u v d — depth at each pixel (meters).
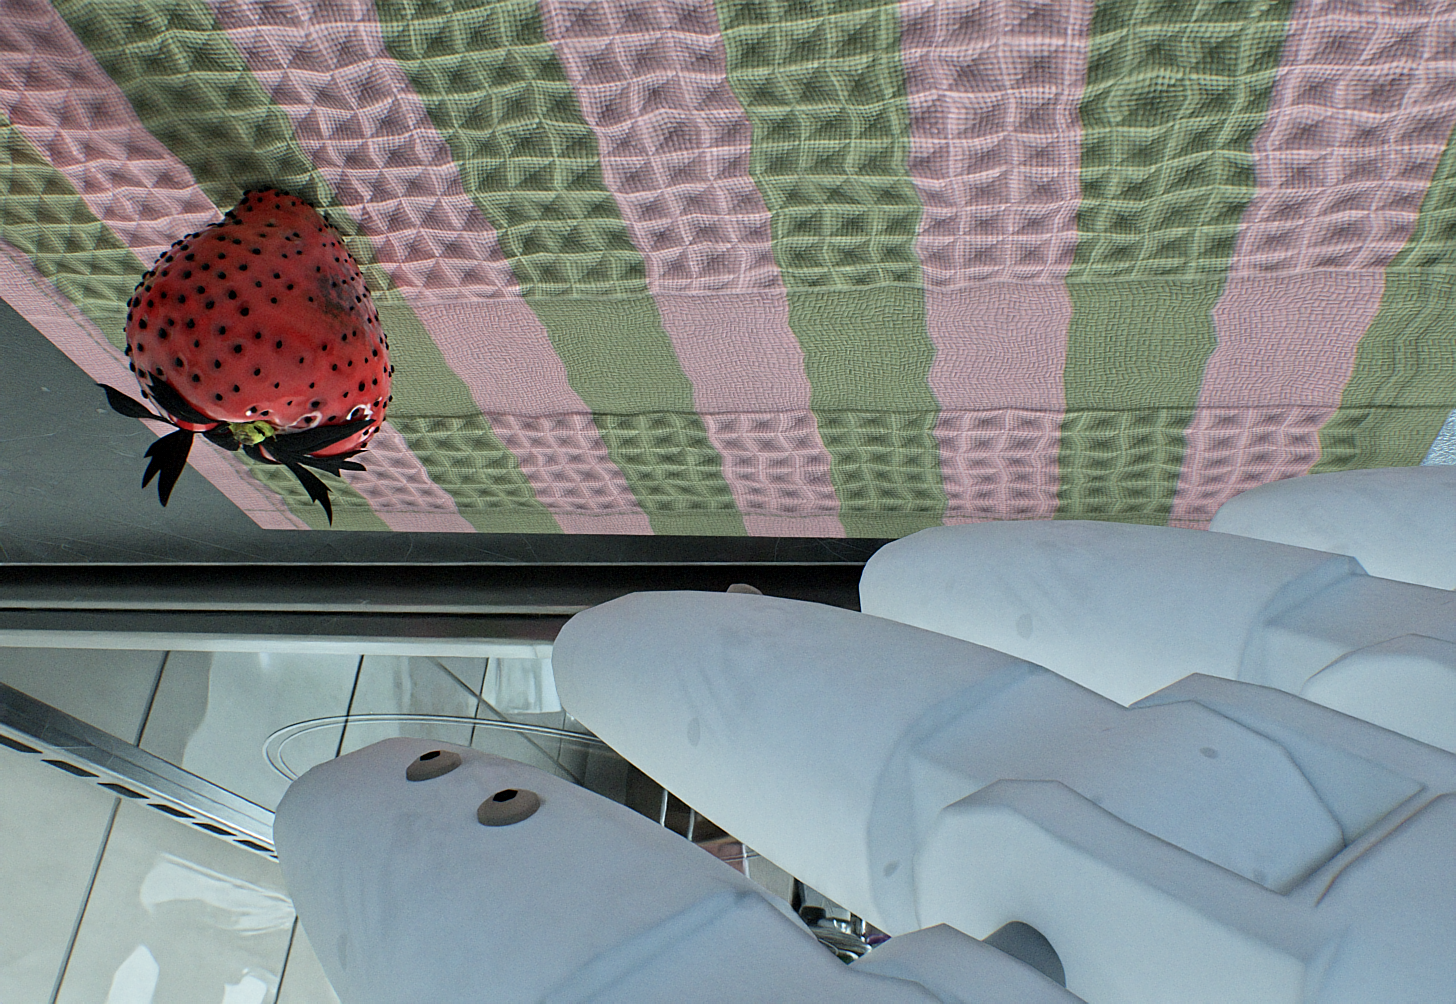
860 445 0.220
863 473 0.229
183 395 0.158
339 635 0.308
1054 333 0.184
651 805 0.427
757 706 0.059
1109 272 0.171
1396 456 0.203
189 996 0.573
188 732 0.413
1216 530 0.084
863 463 0.225
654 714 0.066
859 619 0.064
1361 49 0.134
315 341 0.161
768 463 0.229
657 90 0.151
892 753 0.052
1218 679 0.052
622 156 0.162
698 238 0.175
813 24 0.139
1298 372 0.186
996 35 0.138
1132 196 0.157
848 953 0.678
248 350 0.156
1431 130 0.142
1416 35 0.131
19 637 0.337
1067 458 0.215
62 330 0.217
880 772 0.052
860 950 0.663
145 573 0.333
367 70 0.154
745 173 0.162
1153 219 0.160
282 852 0.059
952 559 0.077
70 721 0.419
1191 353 0.185
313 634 0.310
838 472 0.229
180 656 0.339
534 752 0.384
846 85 0.147
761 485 0.237
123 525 0.301
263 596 0.319
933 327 0.186
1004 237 0.167
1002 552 0.074
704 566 0.290
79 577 0.338
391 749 0.062
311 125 0.163
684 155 0.160
